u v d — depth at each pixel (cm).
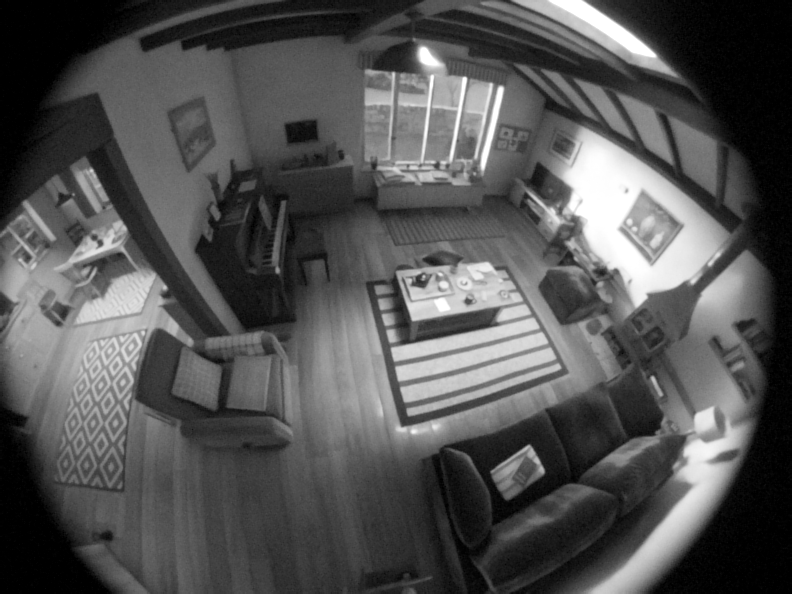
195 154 161.2
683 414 163.9
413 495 170.4
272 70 236.3
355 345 255.7
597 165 268.8
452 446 164.1
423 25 137.7
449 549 119.3
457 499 114.6
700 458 107.9
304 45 220.1
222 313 211.3
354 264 326.7
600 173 268.3
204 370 161.3
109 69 54.9
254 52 209.8
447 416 213.0
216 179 183.0
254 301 227.1
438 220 396.1
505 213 429.1
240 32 115.0
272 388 179.3
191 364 151.6
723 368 126.5
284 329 263.5
